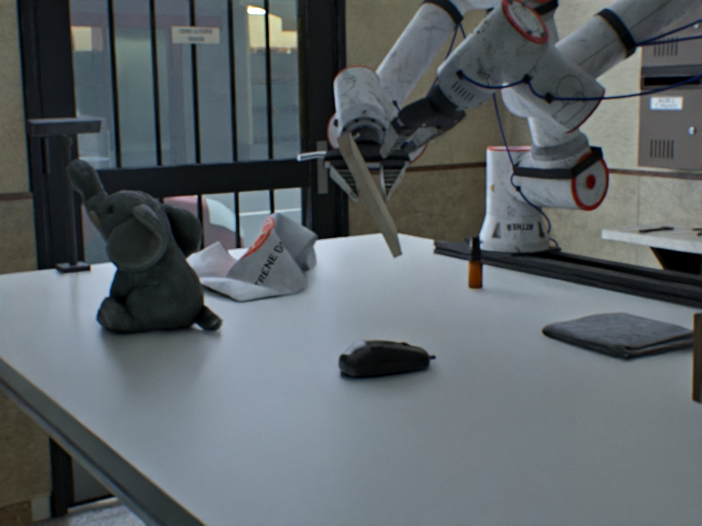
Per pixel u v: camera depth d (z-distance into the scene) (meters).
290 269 1.913
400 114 1.384
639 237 3.049
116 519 3.054
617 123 3.421
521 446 1.063
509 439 1.085
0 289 1.964
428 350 1.459
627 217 3.425
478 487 0.955
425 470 1.000
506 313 1.690
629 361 1.385
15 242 2.902
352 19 3.427
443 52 3.658
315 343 1.509
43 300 1.853
